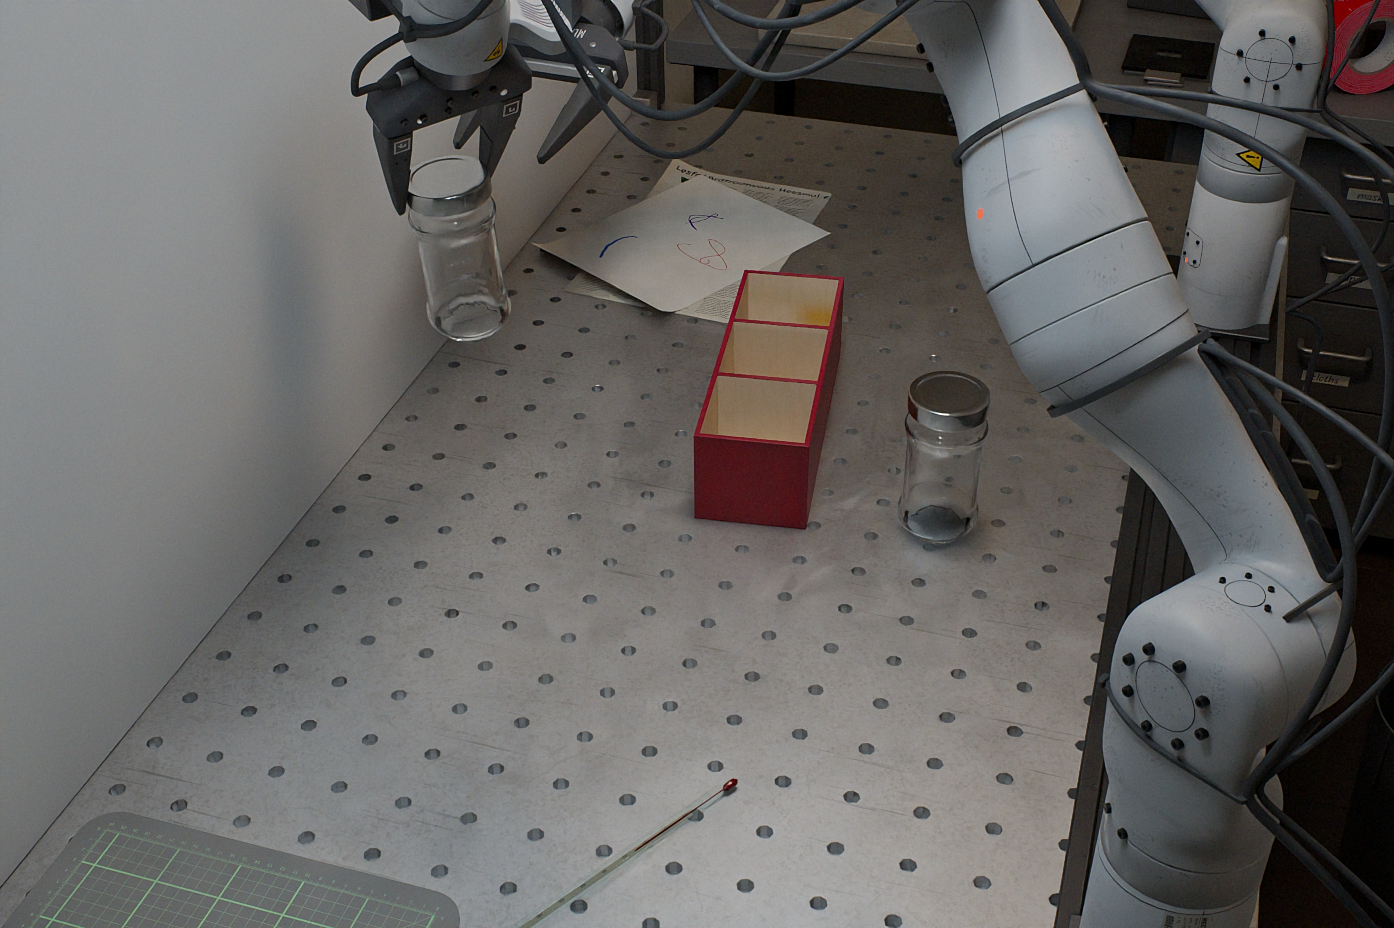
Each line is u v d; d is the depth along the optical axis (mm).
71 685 1191
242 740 1265
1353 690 2503
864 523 1474
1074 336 823
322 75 1387
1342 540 770
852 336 1731
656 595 1398
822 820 1194
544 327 1751
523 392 1651
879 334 1734
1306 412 2614
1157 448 845
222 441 1333
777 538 1458
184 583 1315
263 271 1349
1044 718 1275
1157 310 821
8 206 1038
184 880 1152
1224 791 817
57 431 1125
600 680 1314
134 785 1228
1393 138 2284
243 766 1243
